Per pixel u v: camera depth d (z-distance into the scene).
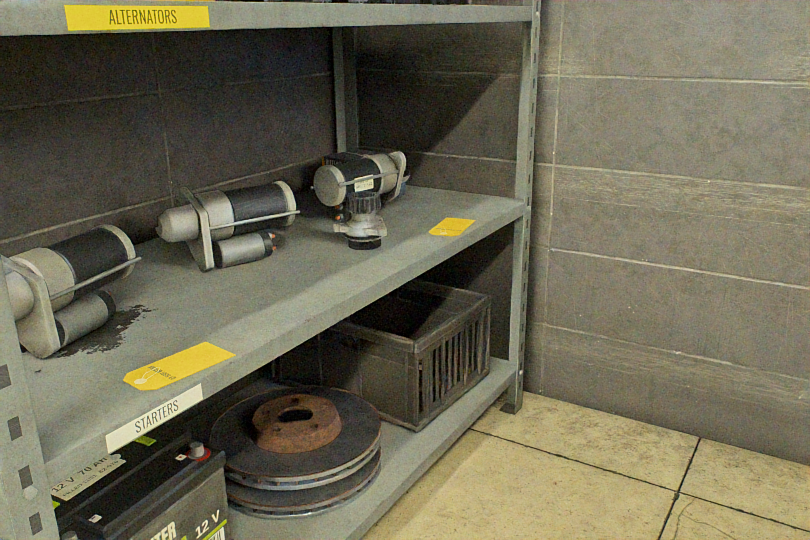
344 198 1.359
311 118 1.697
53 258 0.862
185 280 1.123
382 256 1.223
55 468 0.671
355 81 1.737
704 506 1.398
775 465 1.522
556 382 1.781
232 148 1.495
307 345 1.553
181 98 1.361
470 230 1.365
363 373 1.480
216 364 0.847
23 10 0.577
